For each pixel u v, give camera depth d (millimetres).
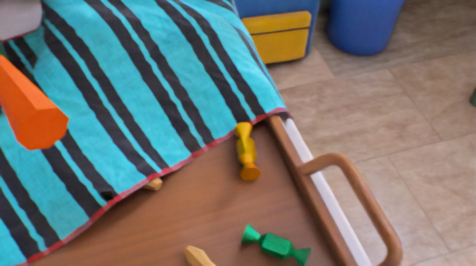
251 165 473
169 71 510
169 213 455
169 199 464
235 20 639
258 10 1542
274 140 513
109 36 500
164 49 514
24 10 630
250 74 525
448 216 1368
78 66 491
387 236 415
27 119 329
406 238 1319
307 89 1628
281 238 428
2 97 348
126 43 504
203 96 509
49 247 427
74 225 435
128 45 504
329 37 1773
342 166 459
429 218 1360
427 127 1559
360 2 1593
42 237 432
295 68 1685
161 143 488
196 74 514
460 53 1781
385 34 1694
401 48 1778
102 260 424
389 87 1656
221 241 441
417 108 1606
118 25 504
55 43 497
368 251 1290
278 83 1637
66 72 488
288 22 1557
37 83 484
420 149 1504
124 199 461
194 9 536
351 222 1339
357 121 1557
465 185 1434
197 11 535
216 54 523
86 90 490
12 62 571
